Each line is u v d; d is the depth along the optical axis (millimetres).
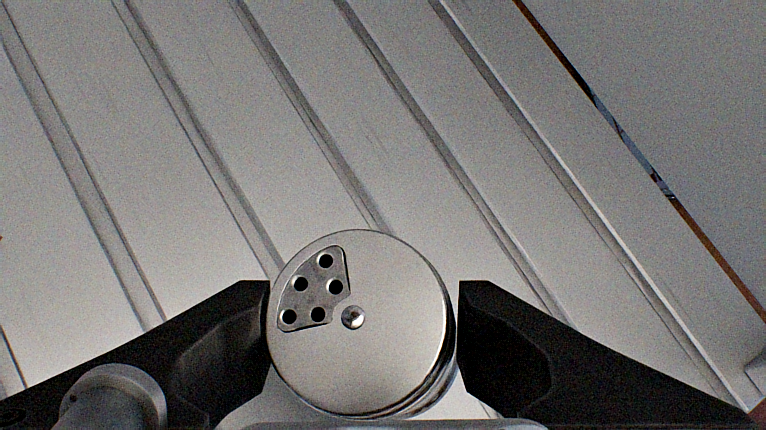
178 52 337
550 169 364
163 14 345
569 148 375
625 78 373
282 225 309
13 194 284
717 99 329
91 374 100
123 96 318
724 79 322
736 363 339
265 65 347
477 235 334
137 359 132
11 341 258
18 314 263
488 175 352
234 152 319
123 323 272
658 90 357
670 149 367
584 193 364
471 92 374
